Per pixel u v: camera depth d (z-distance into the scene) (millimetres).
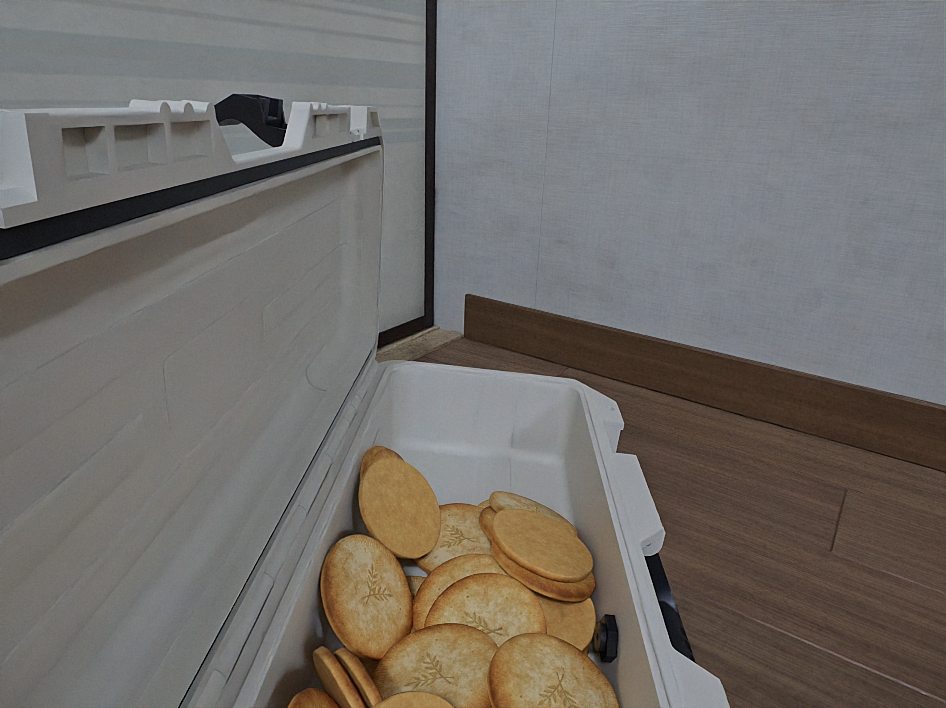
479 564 363
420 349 779
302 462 345
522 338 777
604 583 354
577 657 309
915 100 501
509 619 327
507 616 328
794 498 514
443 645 312
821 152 548
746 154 583
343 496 360
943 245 518
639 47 610
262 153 240
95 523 197
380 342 778
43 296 164
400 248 769
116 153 152
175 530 253
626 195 659
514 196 736
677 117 608
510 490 502
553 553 367
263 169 240
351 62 639
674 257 649
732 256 616
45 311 166
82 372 182
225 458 298
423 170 770
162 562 245
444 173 783
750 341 629
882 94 512
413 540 386
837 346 585
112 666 210
